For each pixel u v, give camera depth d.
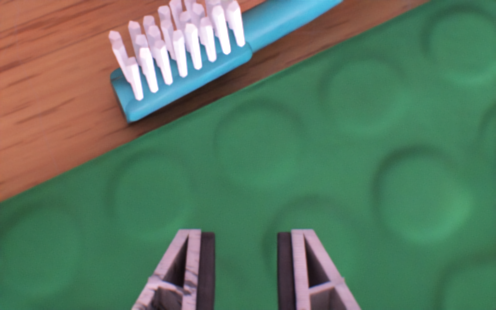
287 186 0.221
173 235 0.218
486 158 0.219
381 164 0.221
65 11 0.257
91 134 0.238
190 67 0.235
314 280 0.150
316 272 0.149
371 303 0.206
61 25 0.255
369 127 0.226
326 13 0.248
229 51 0.235
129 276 0.214
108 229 0.220
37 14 0.257
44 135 0.239
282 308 0.139
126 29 0.252
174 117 0.238
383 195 0.217
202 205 0.221
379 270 0.209
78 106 0.242
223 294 0.210
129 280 0.214
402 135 0.224
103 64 0.248
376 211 0.216
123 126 0.238
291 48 0.244
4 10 0.259
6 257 0.219
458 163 0.219
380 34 0.238
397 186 0.218
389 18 0.246
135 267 0.215
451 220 0.213
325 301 0.141
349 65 0.235
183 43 0.227
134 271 0.215
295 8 0.239
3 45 0.254
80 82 0.246
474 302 0.204
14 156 0.237
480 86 0.228
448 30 0.237
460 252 0.209
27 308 0.213
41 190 0.227
